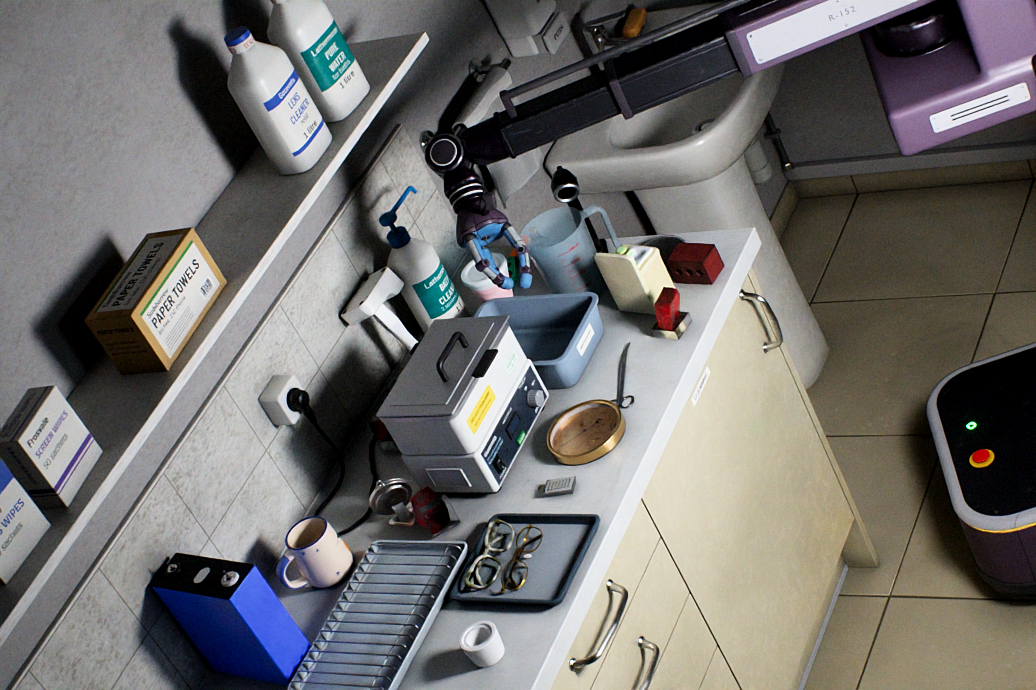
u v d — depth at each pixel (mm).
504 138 3301
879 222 4907
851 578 4023
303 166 3199
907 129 3133
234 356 3283
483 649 2905
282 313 3373
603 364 3388
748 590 3530
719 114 4231
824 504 3813
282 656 3054
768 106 4097
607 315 3494
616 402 3293
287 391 3310
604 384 3344
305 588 3249
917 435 4269
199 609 3037
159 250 2958
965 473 3751
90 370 2997
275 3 3205
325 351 3466
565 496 3160
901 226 4858
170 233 2986
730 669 3467
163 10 3171
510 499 3211
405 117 3710
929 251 4738
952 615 3837
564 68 3265
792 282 4476
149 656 3071
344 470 3409
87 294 3008
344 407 3504
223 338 3262
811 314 4549
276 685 3092
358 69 3312
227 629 3039
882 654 3834
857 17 3200
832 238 4935
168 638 3108
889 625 3884
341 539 3225
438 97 3802
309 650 3076
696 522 3378
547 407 3359
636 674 3188
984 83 3089
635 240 3639
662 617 3267
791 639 3669
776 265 4413
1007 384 3891
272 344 3348
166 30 3175
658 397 3258
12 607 2600
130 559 3045
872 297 4692
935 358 4434
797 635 3691
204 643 3119
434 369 3223
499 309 3547
